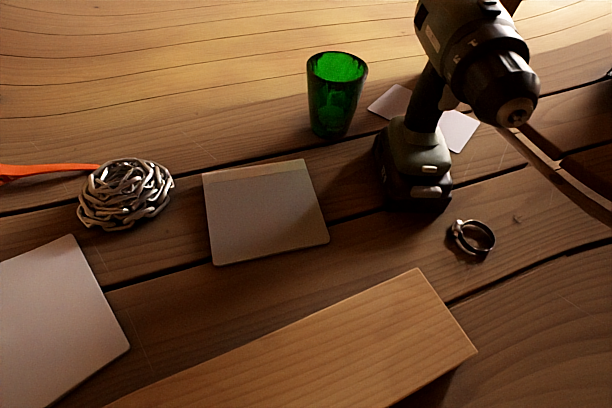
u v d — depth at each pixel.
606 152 0.493
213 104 0.878
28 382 0.268
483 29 0.241
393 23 1.260
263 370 0.251
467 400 0.277
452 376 0.289
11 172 0.386
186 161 0.438
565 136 0.516
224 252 0.348
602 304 0.341
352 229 0.383
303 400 0.240
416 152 0.373
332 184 0.426
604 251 0.381
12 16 1.087
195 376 0.246
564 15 1.348
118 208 0.355
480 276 0.353
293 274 0.344
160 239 0.362
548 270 0.361
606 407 0.288
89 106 0.851
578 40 1.215
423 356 0.263
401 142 0.383
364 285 0.340
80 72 0.948
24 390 0.265
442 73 0.278
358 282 0.342
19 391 0.265
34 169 0.393
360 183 0.430
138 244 0.357
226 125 0.489
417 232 0.385
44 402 0.260
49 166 0.398
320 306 0.324
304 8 1.303
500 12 0.247
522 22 1.330
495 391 0.283
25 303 0.304
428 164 0.367
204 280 0.335
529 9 1.404
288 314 0.317
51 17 1.125
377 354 0.263
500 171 0.459
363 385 0.248
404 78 0.596
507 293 0.342
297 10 1.287
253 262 0.350
